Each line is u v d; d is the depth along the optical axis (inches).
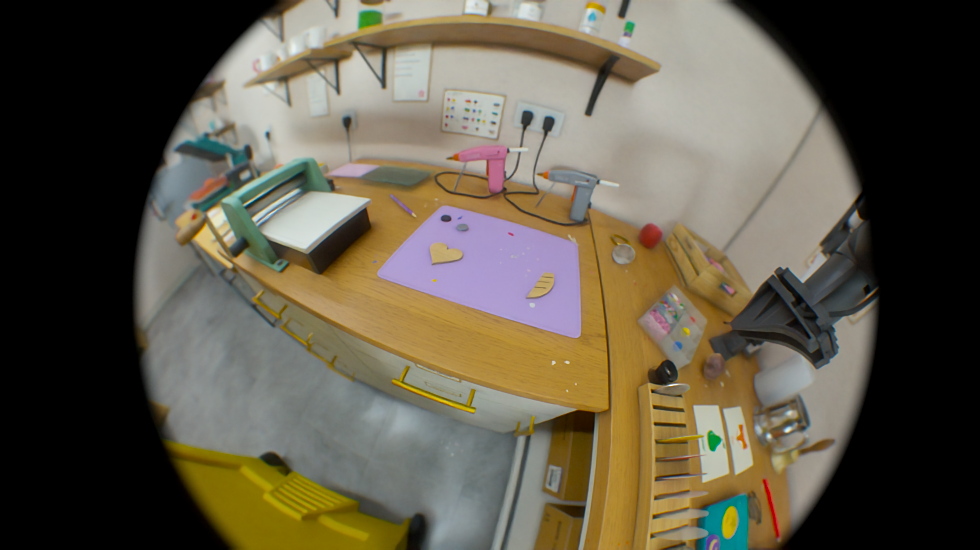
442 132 23.80
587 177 18.51
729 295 17.76
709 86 10.48
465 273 13.94
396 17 10.67
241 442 17.85
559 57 14.24
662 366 10.51
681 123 15.40
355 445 28.31
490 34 11.29
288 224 10.14
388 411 34.37
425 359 9.80
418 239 15.32
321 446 25.72
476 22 8.90
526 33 10.09
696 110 13.39
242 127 19.20
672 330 14.72
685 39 7.73
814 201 7.84
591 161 23.10
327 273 11.59
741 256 20.84
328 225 10.73
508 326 12.04
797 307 3.57
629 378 11.18
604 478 7.58
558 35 9.24
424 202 19.35
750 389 11.97
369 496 23.15
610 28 10.04
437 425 35.12
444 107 20.87
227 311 32.39
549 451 28.92
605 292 15.77
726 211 20.45
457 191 22.14
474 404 17.72
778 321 4.46
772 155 11.43
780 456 6.42
